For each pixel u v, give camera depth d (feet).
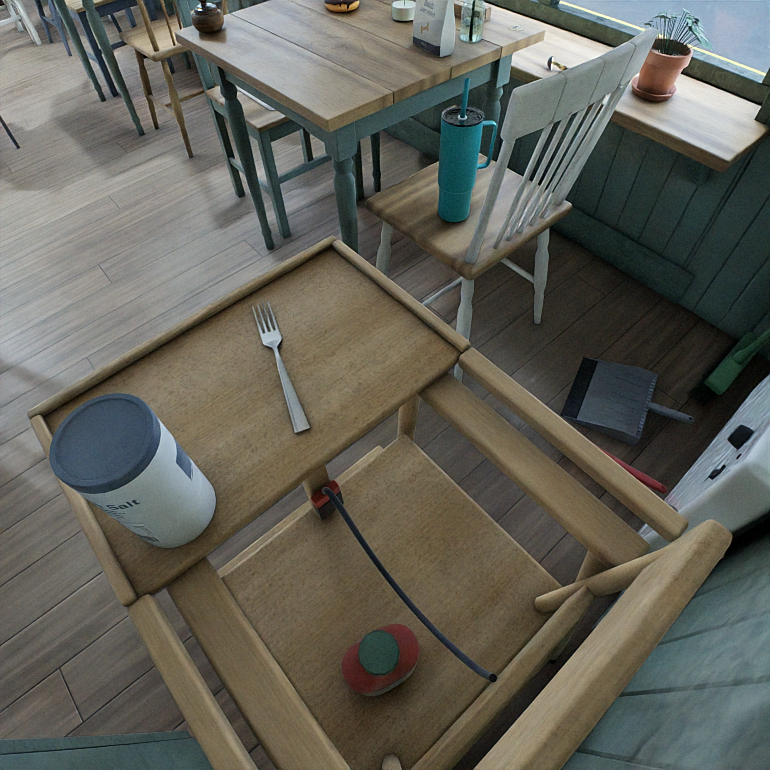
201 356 1.933
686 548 1.058
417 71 3.514
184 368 1.902
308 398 1.809
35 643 3.621
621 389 4.811
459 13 4.073
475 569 2.136
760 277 4.590
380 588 2.101
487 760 1.007
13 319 5.580
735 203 4.396
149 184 7.039
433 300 4.780
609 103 3.110
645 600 1.002
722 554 1.050
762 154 3.995
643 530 2.892
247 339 1.977
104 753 2.049
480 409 1.826
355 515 2.288
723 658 1.500
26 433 4.696
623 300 5.503
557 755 0.844
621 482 1.565
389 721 1.820
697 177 4.246
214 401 1.811
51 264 6.109
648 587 1.056
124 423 1.198
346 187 3.870
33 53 10.224
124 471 1.119
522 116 2.573
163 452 1.224
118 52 9.950
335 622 2.027
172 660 1.303
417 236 3.944
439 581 2.111
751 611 1.593
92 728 3.302
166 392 1.839
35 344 5.349
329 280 2.156
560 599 1.798
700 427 4.560
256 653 1.381
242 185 6.668
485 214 3.256
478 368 1.837
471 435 1.777
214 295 5.696
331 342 1.957
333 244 2.240
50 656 3.570
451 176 3.649
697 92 4.163
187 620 1.437
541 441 4.525
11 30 11.208
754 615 1.559
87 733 3.284
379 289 2.117
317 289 2.126
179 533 1.437
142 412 1.215
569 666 1.096
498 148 6.198
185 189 6.931
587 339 5.194
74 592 3.841
